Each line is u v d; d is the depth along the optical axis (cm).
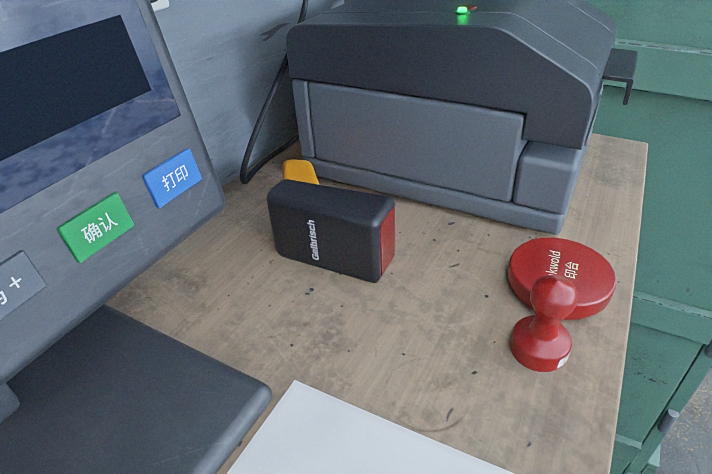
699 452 125.3
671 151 64.6
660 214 70.2
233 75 52.5
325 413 31.4
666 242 72.1
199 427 29.2
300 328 37.8
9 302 23.0
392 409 31.6
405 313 38.5
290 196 40.7
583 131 37.7
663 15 56.4
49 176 24.2
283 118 62.7
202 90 49.1
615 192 51.1
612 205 49.1
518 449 28.9
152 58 28.6
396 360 34.8
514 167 42.5
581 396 31.6
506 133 41.0
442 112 42.8
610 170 54.8
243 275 43.1
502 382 32.9
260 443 29.9
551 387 32.3
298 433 30.3
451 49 39.2
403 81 43.0
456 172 45.6
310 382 33.7
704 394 139.4
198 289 41.9
